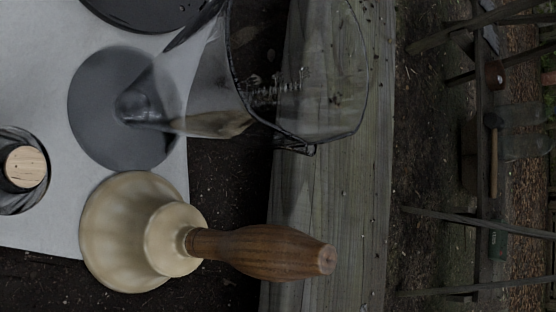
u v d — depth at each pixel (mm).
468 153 2071
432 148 1889
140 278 256
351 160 346
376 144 375
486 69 1622
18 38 229
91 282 255
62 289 242
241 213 349
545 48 1731
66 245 244
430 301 1798
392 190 1601
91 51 264
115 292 266
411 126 1756
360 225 349
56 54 246
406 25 1810
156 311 287
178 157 308
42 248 233
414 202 1726
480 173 1510
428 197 1828
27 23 233
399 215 1624
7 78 224
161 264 231
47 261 237
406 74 1766
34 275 230
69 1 254
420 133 1812
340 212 331
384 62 397
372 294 353
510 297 2703
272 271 178
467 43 1650
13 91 226
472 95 2347
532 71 3664
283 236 179
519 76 3279
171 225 234
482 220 1402
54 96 245
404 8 1810
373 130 373
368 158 364
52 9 245
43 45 240
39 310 229
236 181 350
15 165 141
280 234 181
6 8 224
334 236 323
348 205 339
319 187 314
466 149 2081
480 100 1564
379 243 368
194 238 221
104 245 246
